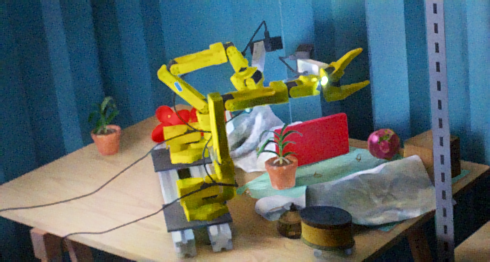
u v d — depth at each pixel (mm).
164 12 3190
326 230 2165
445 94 2086
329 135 2637
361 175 2406
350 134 2923
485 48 2545
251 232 2319
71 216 2453
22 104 2927
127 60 3239
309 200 2356
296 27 2862
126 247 2291
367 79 2828
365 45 2795
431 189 2448
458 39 2624
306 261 2181
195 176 2518
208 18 3041
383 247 2224
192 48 3170
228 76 3069
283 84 2283
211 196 2309
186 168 2671
